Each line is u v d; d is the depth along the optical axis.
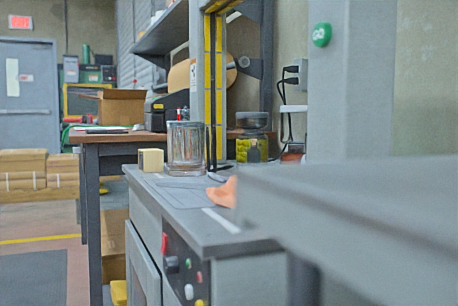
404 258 0.169
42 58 6.825
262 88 1.612
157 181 1.036
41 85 6.855
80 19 6.849
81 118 2.741
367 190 0.235
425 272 0.159
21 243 3.097
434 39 0.920
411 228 0.165
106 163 1.540
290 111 1.204
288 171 0.312
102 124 2.184
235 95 2.038
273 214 0.279
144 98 2.238
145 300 1.443
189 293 0.657
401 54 1.012
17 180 4.541
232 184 0.837
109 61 6.582
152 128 1.499
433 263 0.156
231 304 0.580
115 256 1.873
